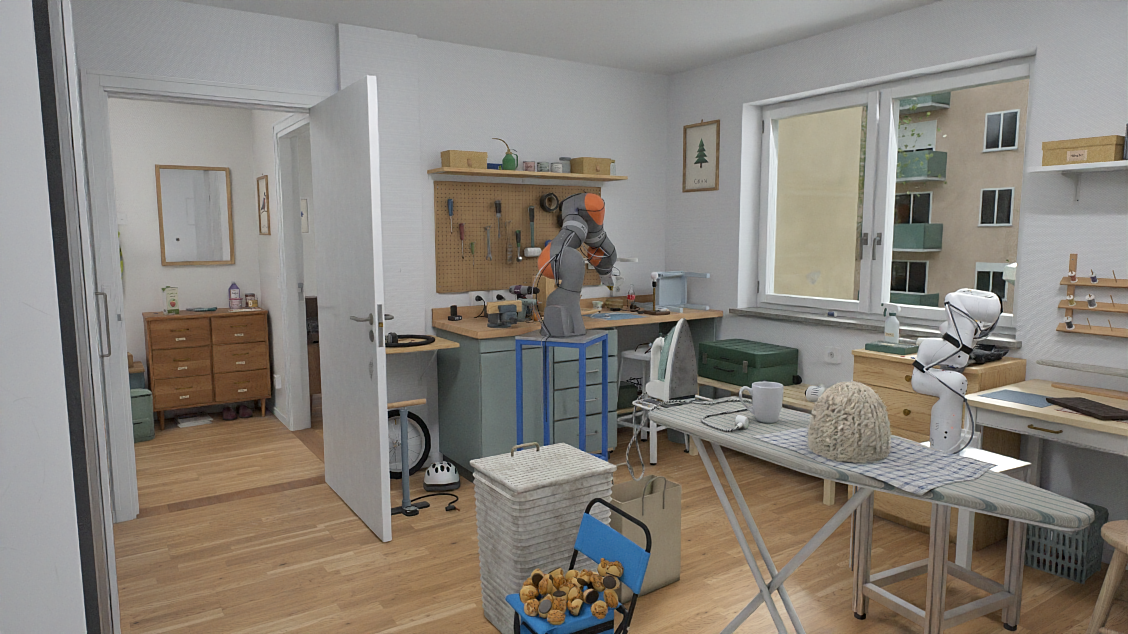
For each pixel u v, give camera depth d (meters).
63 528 0.555
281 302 5.055
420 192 4.134
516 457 2.625
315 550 3.191
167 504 3.725
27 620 0.548
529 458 2.610
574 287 3.596
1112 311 2.934
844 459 1.631
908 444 1.765
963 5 3.387
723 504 2.071
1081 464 3.105
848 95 4.125
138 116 5.192
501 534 2.434
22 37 0.512
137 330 5.319
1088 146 2.831
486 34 4.037
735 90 4.596
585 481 2.463
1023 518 1.366
